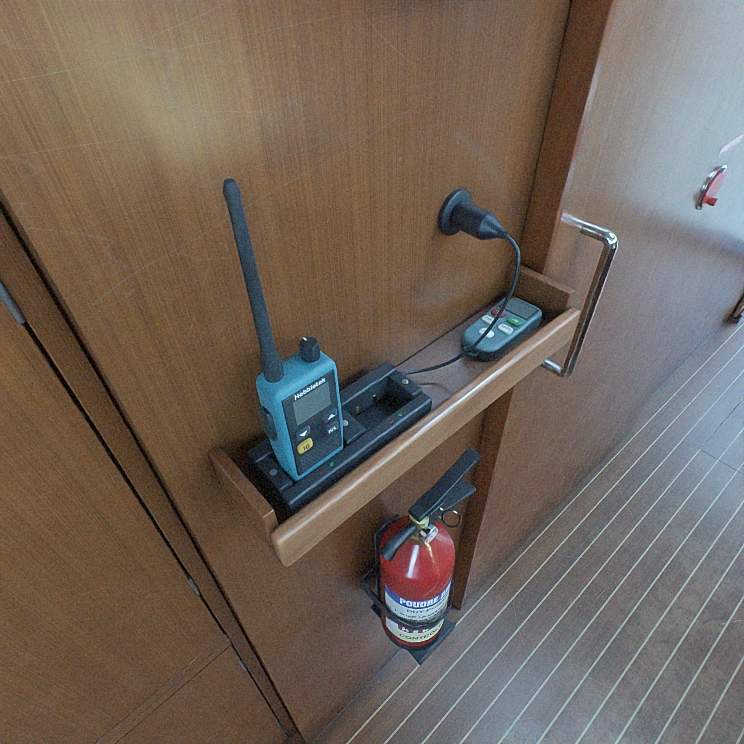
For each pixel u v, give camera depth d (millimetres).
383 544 734
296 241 398
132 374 361
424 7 368
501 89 469
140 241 316
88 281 307
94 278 309
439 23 384
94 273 307
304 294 433
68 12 240
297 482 445
